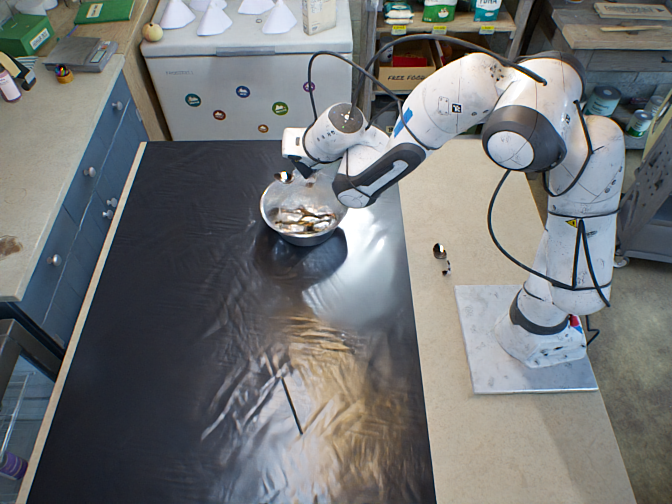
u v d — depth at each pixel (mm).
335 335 1186
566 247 809
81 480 978
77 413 1063
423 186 1500
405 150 825
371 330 1194
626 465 1817
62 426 1045
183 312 1223
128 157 2032
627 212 2448
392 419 1061
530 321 1033
